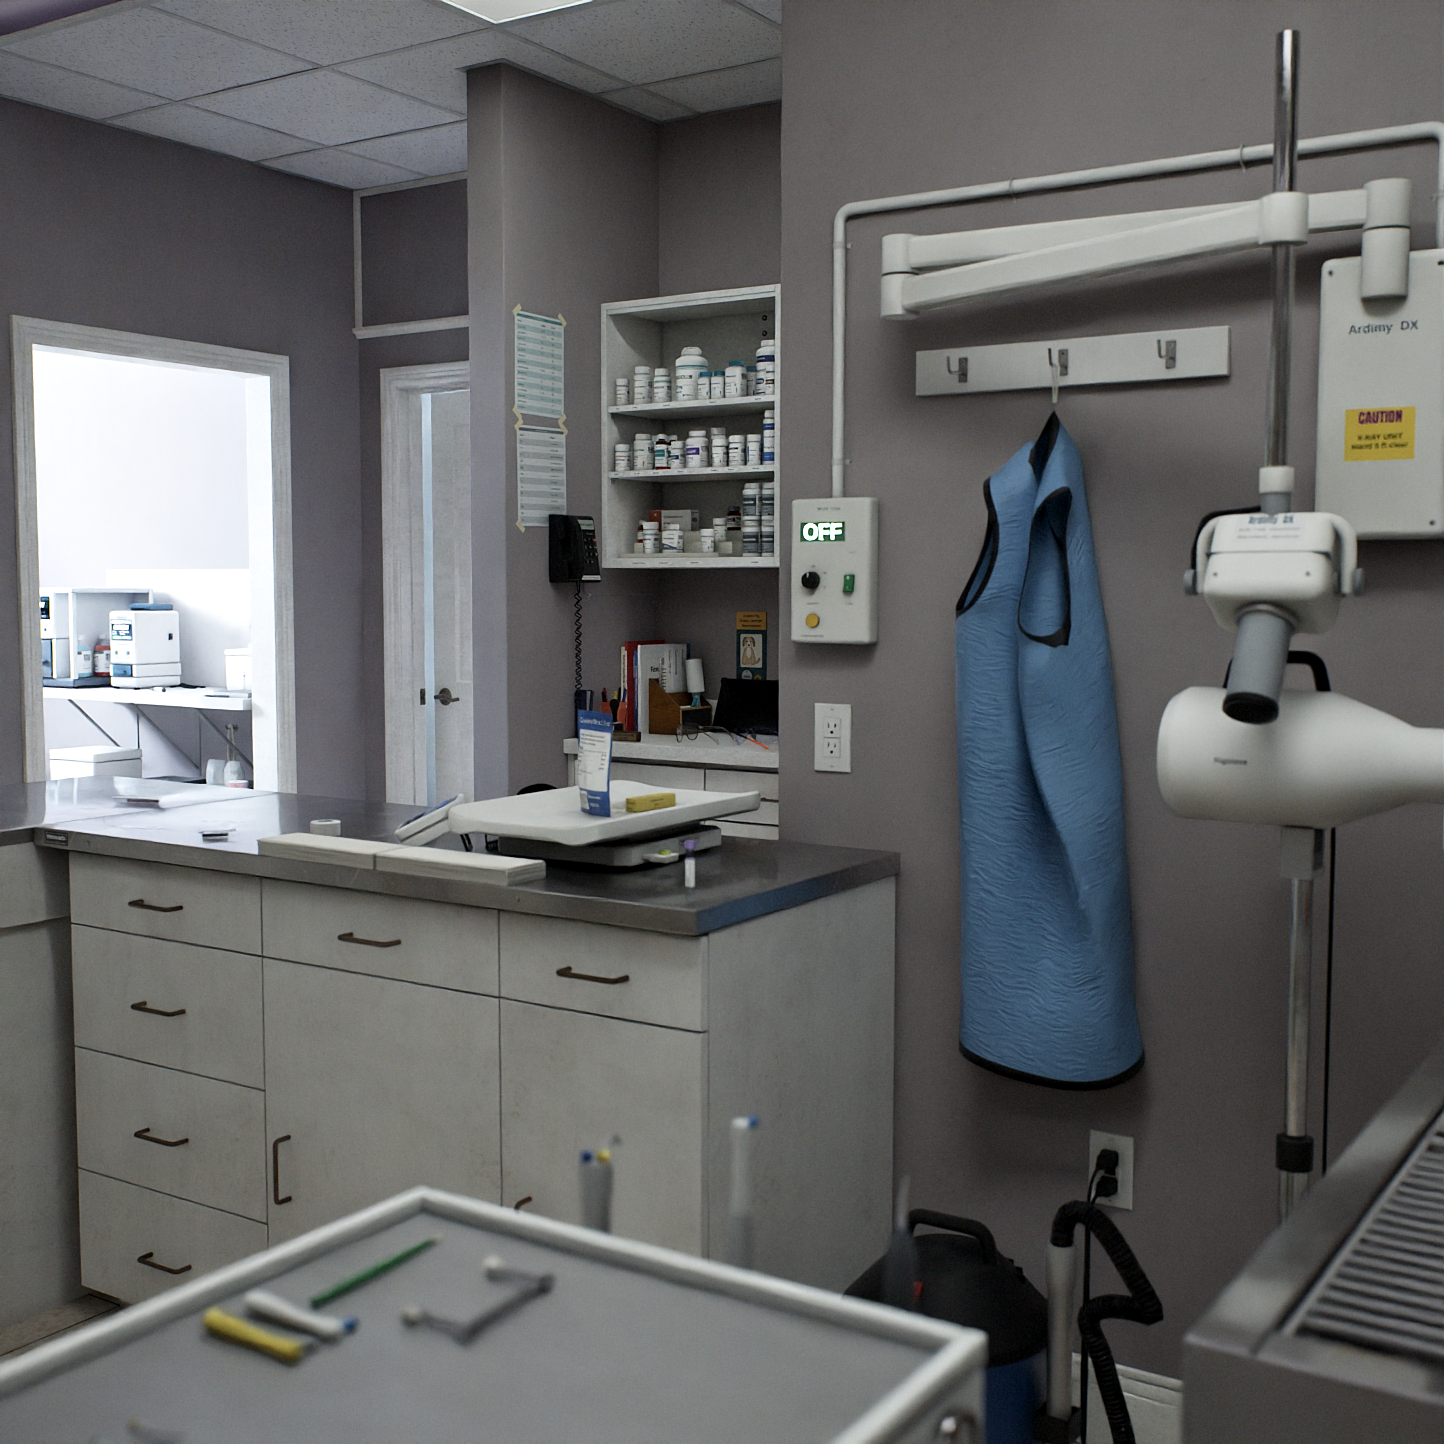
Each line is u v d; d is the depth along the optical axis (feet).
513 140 15.197
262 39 14.449
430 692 21.424
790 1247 8.326
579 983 7.941
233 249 18.499
